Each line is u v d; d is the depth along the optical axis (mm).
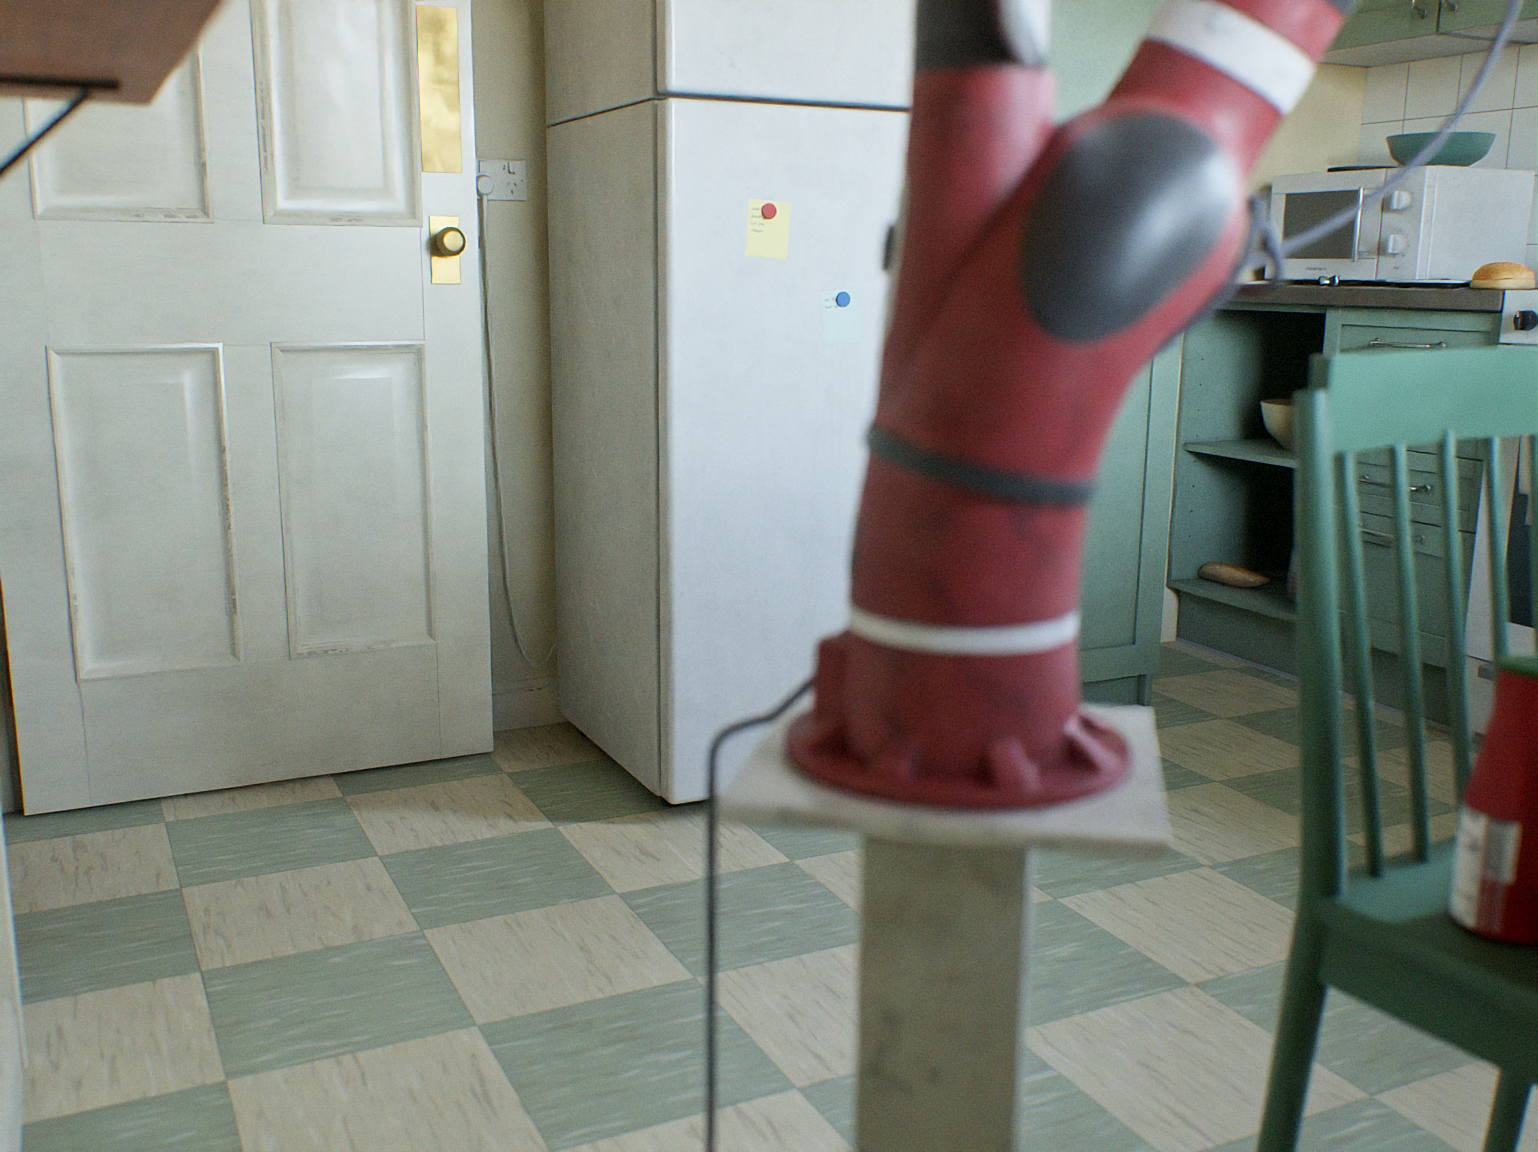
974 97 777
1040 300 753
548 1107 1671
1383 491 3102
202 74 2408
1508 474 2784
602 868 2335
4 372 2369
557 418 2868
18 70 941
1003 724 819
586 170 2602
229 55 2425
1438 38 3242
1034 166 789
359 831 2478
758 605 2494
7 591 2433
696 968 2005
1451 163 3278
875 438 832
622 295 2494
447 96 2587
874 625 837
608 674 2723
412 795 2648
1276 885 2295
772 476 2458
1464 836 1102
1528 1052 1033
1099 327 755
